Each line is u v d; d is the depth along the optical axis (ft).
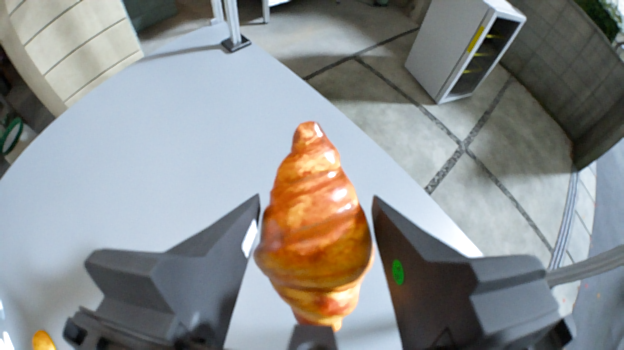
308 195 0.364
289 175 0.383
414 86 5.668
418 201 1.330
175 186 1.268
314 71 5.576
